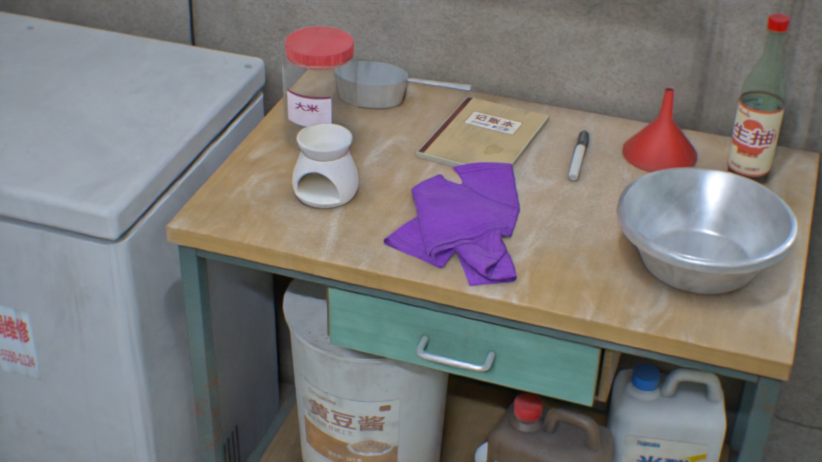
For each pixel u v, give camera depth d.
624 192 1.731
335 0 2.146
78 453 2.058
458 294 1.680
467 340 1.748
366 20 2.148
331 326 1.820
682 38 1.975
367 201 1.854
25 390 2.014
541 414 2.060
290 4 2.181
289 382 2.701
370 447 2.097
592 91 2.078
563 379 1.729
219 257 1.817
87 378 1.946
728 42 1.954
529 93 2.120
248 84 2.084
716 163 1.966
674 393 2.107
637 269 1.725
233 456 2.369
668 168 1.934
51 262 1.829
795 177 1.936
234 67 2.098
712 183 1.785
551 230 1.801
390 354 1.812
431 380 2.066
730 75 1.982
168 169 1.864
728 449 2.326
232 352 2.258
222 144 2.032
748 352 1.581
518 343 1.721
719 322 1.631
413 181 1.904
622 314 1.640
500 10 2.053
